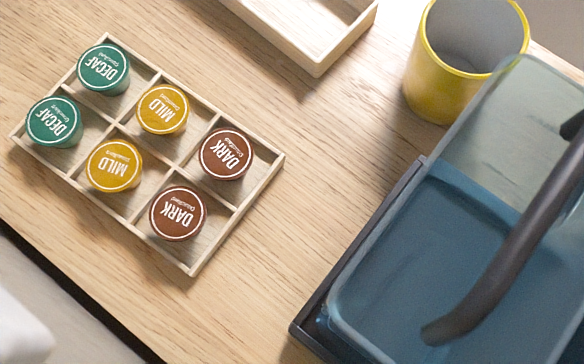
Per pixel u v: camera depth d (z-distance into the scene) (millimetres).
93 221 430
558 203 160
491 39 422
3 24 484
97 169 408
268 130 453
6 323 122
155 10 488
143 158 439
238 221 427
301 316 354
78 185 422
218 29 482
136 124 448
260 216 431
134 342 442
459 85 378
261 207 433
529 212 160
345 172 442
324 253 422
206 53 475
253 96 462
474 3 402
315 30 476
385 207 375
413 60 404
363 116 457
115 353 371
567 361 200
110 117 440
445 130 453
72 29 482
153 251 423
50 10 488
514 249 155
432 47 459
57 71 470
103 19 485
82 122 449
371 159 445
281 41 456
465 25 428
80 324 372
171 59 473
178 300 412
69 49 476
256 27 472
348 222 430
